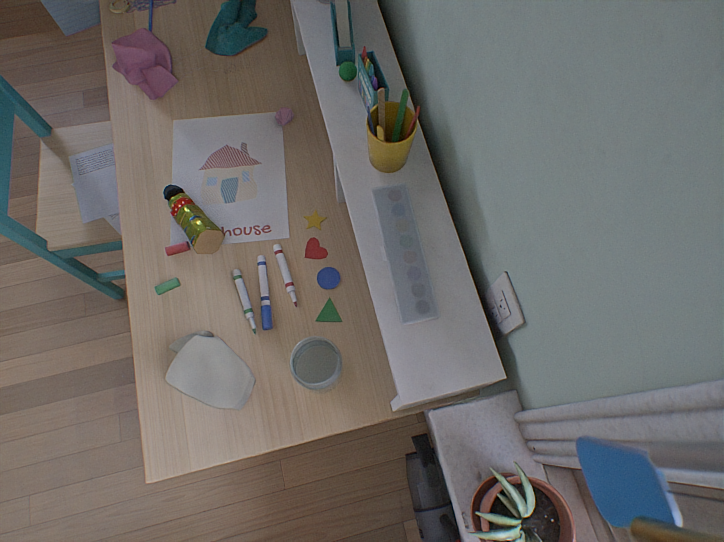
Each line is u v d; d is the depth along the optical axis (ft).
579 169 1.329
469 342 2.126
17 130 5.852
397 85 2.580
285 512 4.510
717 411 0.970
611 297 1.320
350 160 2.424
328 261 2.824
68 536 4.422
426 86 2.488
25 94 6.027
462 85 2.012
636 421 1.248
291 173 3.015
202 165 3.023
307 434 2.506
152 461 2.454
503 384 2.374
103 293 5.189
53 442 4.687
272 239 2.863
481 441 2.124
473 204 2.208
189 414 2.532
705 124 0.901
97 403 4.812
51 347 4.990
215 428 2.510
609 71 1.122
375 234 2.292
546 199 1.545
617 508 0.701
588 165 1.285
